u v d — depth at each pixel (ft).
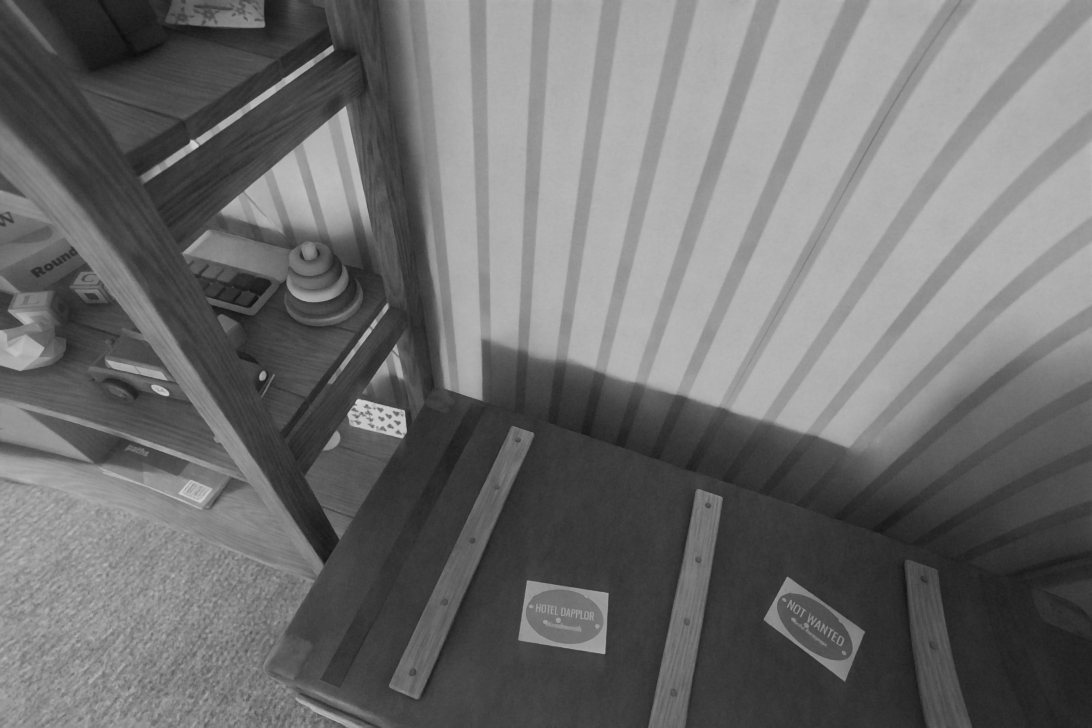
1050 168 1.670
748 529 2.366
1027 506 2.681
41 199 1.152
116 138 1.337
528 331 2.894
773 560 2.289
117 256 1.229
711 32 1.656
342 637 2.014
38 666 3.160
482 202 2.381
